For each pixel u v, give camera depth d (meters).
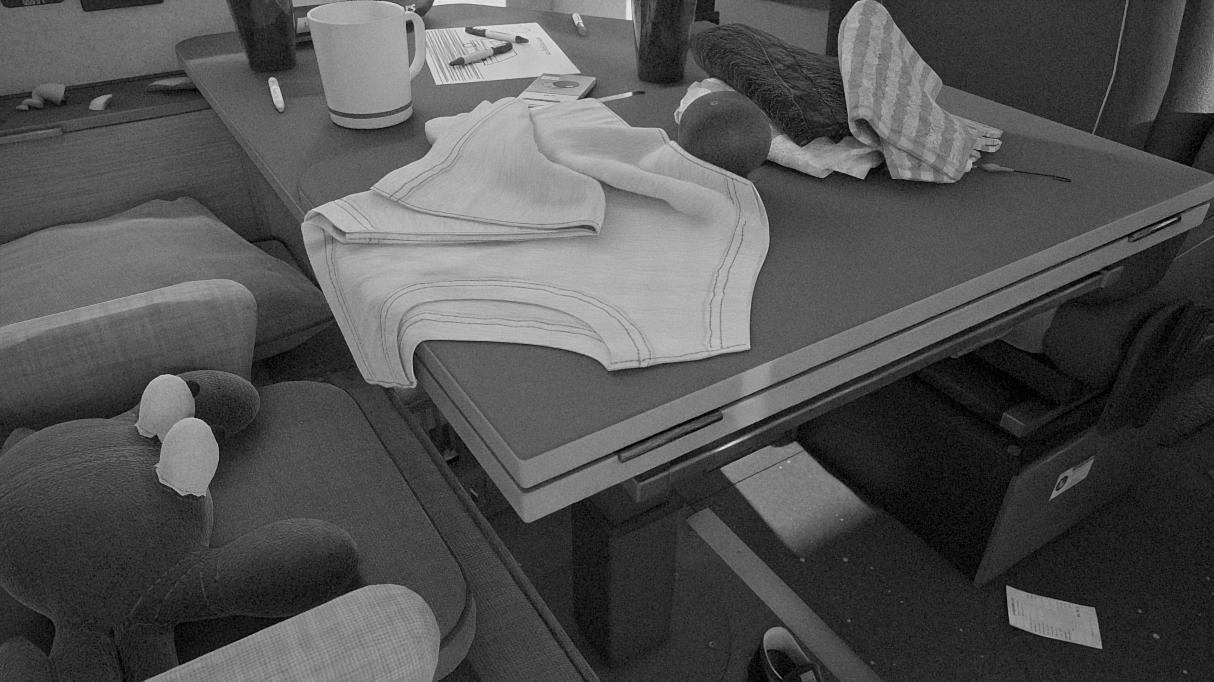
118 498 0.434
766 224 0.547
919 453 1.273
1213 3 0.793
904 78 0.622
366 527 0.512
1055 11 0.886
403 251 0.515
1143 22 0.821
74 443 0.460
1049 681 1.124
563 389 0.409
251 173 1.034
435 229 0.535
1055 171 0.634
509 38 0.970
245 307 0.615
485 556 0.642
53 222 0.943
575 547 1.087
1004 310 0.541
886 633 1.184
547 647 0.577
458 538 0.653
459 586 0.491
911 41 1.049
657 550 1.040
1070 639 1.177
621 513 0.975
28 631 0.447
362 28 0.693
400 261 0.504
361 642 0.368
